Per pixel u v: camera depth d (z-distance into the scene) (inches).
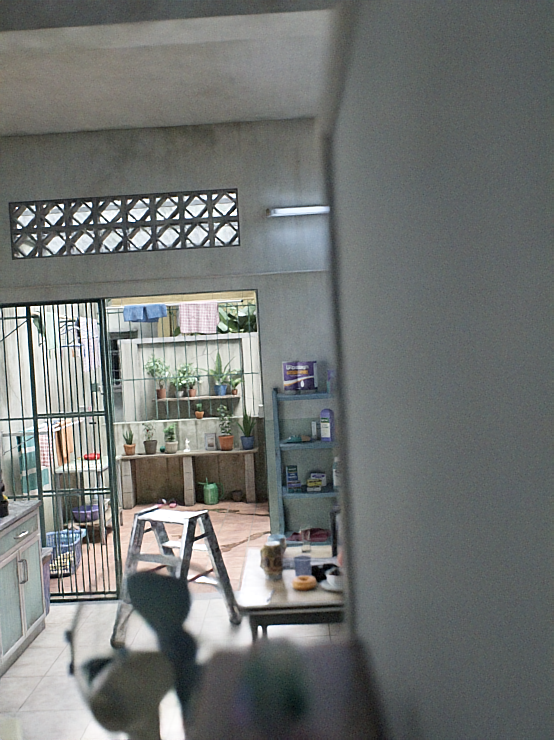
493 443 10.80
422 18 14.17
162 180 198.84
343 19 25.84
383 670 28.15
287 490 191.22
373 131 22.56
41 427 242.35
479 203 10.85
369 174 24.21
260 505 320.26
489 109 10.04
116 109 182.04
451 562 14.29
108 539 274.61
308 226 198.55
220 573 178.80
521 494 9.57
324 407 192.01
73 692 149.58
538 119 8.16
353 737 27.73
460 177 11.91
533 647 9.36
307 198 198.29
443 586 15.23
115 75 159.71
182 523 170.49
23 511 173.02
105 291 200.19
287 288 199.25
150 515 176.87
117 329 674.25
